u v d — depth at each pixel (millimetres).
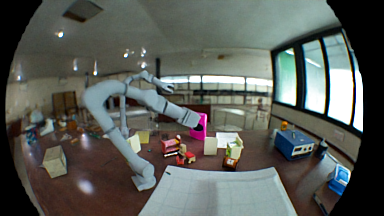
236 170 512
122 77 8580
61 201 130
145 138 941
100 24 1516
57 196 136
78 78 6125
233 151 598
